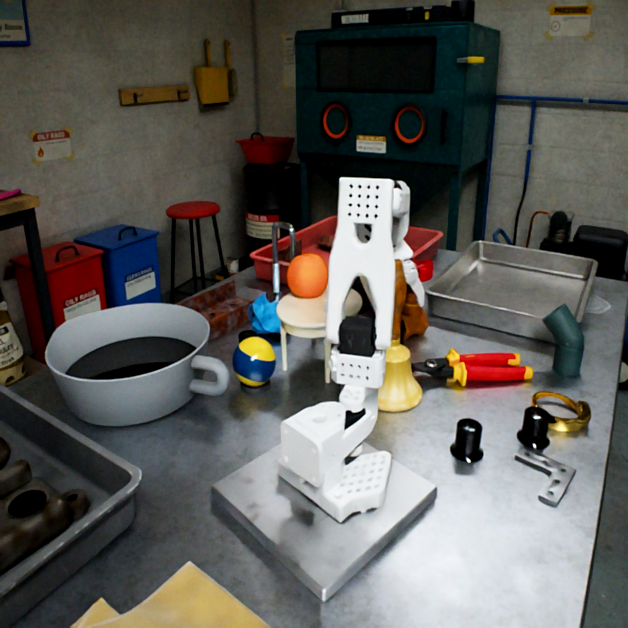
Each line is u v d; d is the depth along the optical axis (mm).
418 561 435
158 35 2771
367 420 494
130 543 455
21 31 2139
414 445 574
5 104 2151
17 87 2181
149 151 2866
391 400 633
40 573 388
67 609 394
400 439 584
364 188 475
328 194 3464
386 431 597
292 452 468
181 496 508
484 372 678
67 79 2374
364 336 492
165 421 620
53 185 2414
